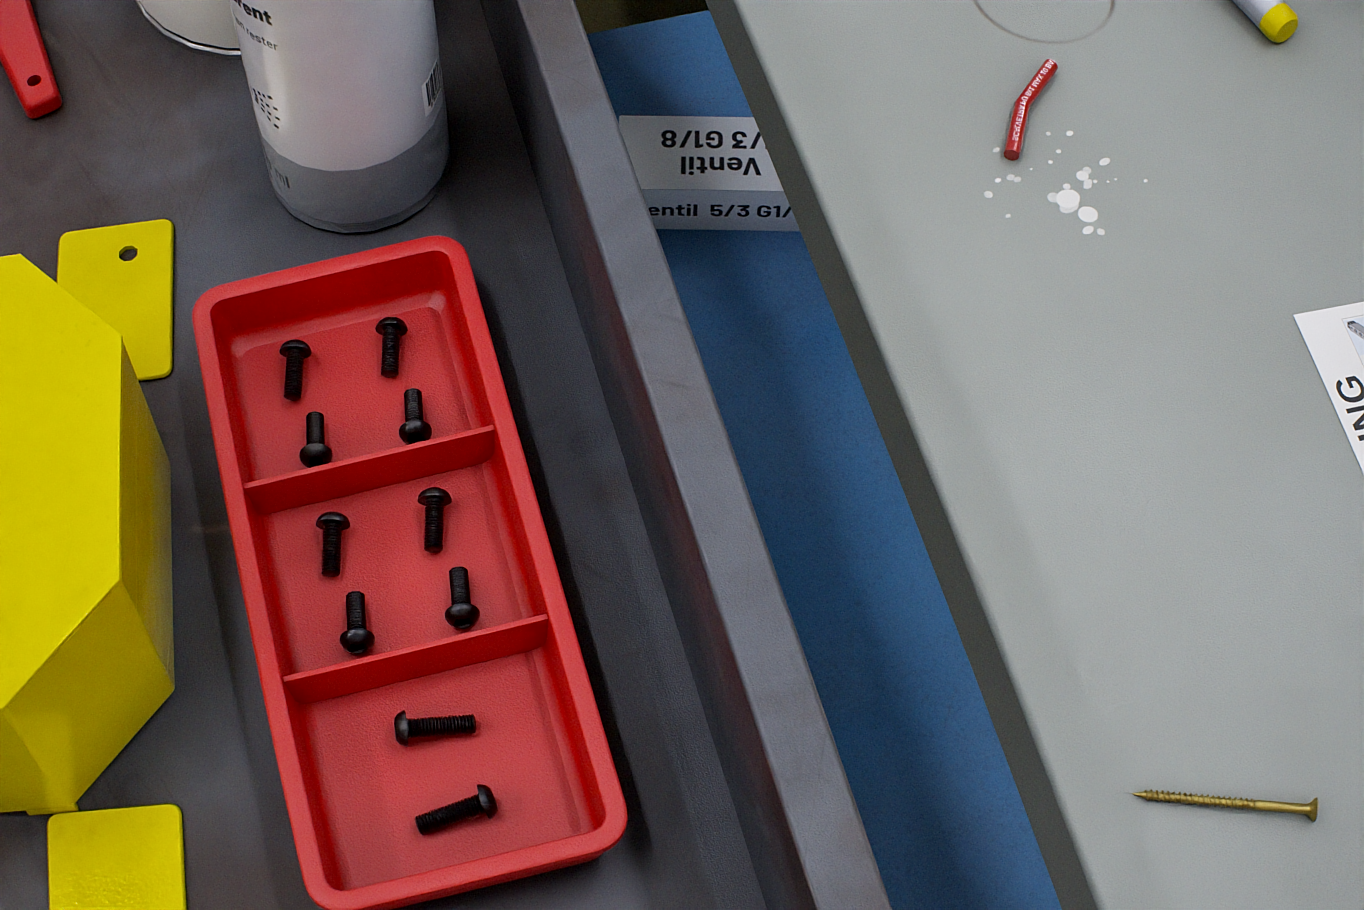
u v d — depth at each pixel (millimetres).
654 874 555
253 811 565
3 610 513
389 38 600
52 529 526
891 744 1349
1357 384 664
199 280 663
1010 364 669
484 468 621
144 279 661
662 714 581
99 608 517
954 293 684
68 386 550
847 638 1391
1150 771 592
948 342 673
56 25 727
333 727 576
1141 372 667
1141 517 638
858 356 704
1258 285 687
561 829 560
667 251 1565
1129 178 711
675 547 558
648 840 561
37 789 546
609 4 1948
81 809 564
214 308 629
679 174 1540
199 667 588
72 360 555
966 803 1326
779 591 513
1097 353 671
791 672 501
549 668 583
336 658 587
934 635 1392
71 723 535
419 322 650
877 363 681
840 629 1395
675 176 1539
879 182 709
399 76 616
